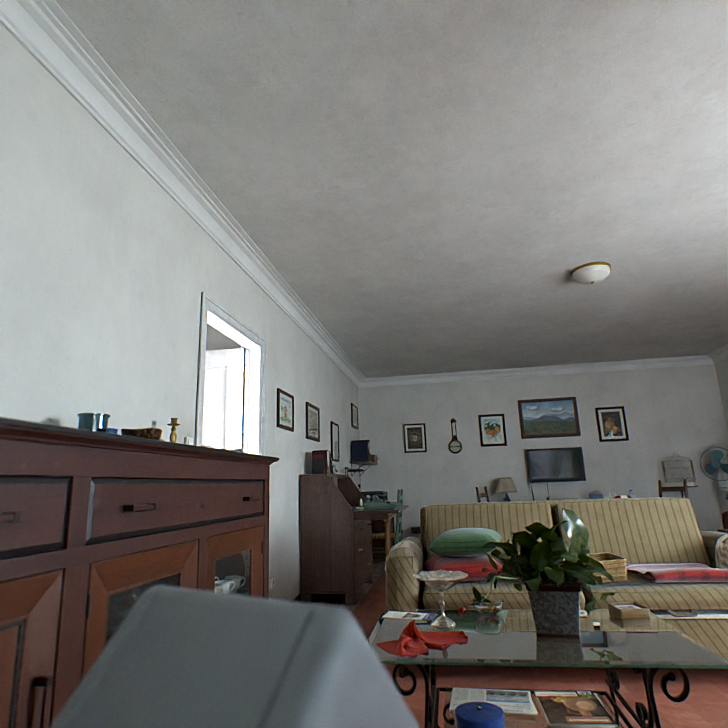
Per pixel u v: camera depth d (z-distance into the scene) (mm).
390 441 7762
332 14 1786
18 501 939
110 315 2106
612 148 2570
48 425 979
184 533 1510
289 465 4317
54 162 1847
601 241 3587
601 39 1922
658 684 2357
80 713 555
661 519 3005
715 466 6502
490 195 2964
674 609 2377
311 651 490
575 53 1984
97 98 2058
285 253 3611
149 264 2422
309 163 2614
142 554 1303
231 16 1779
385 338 5794
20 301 1652
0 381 1555
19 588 928
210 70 2008
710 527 6759
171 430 2337
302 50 1931
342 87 2120
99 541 1156
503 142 2500
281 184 2787
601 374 7456
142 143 2352
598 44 1944
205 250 3028
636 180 2856
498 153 2584
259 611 560
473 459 7491
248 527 1984
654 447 7106
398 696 569
